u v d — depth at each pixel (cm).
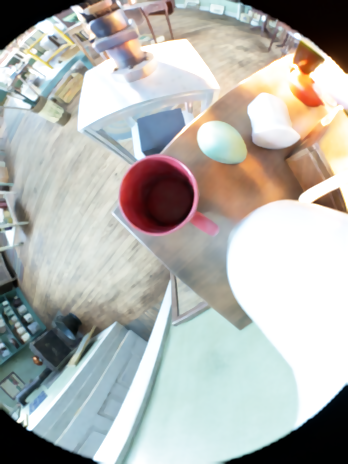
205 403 11.9
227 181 19.9
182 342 36.8
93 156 107.4
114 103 29.5
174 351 35.0
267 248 8.2
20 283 182.5
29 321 167.8
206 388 15.7
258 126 13.3
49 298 155.1
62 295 143.7
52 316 164.6
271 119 11.2
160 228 16.8
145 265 110.4
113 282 119.9
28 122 127.9
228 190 20.1
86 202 114.6
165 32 60.9
